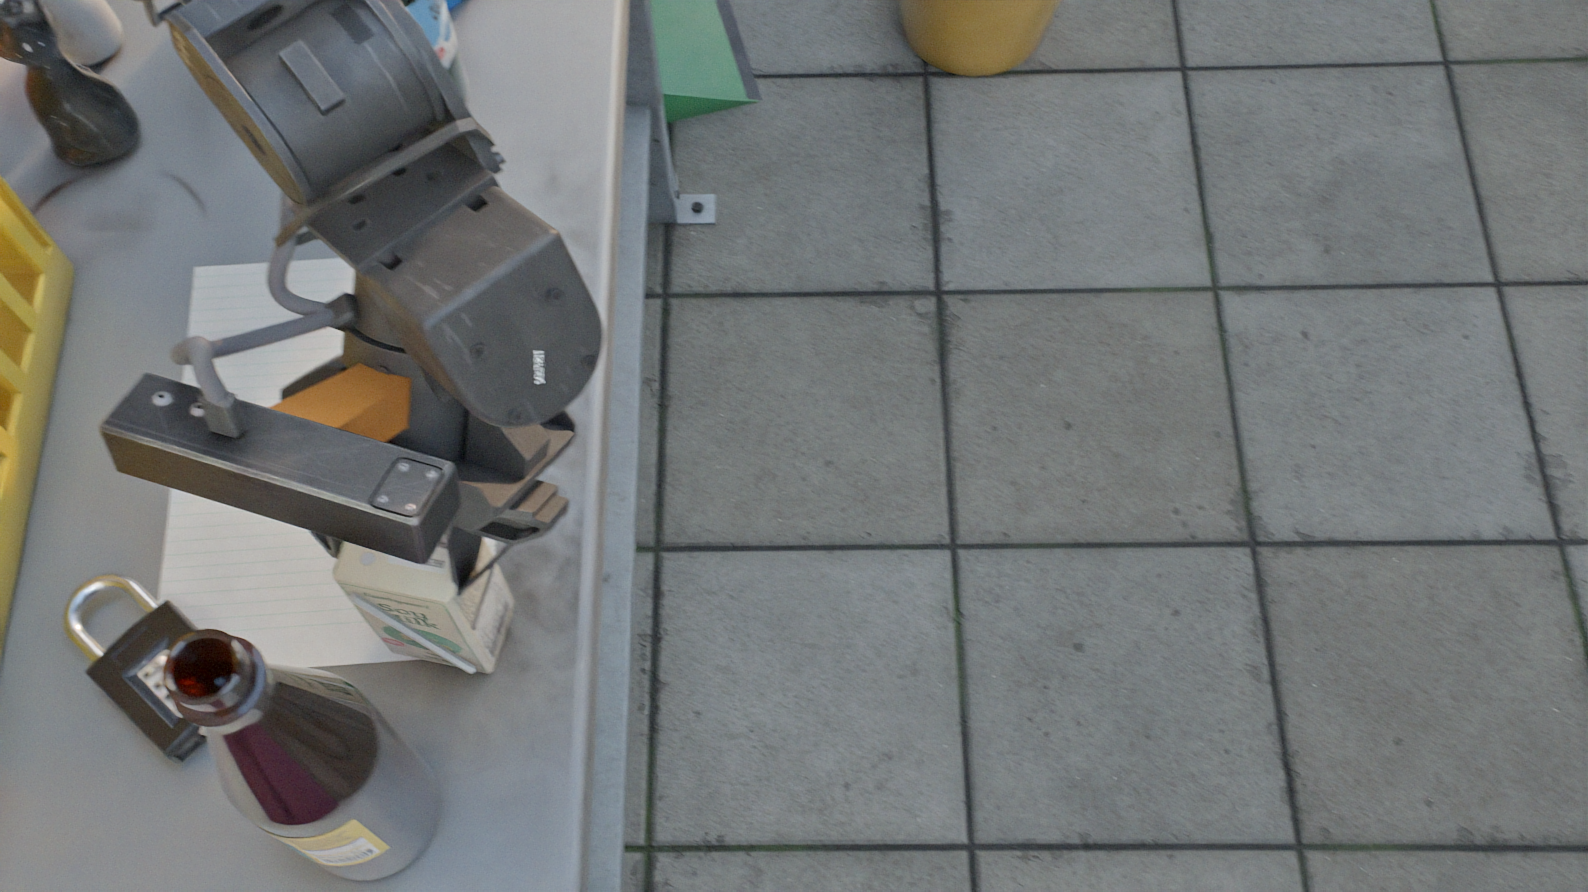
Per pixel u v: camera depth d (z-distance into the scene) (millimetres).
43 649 778
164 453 549
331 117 546
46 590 792
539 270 554
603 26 941
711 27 1874
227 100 552
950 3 1698
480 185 580
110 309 862
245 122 552
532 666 768
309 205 565
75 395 840
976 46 1769
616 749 1281
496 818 737
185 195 894
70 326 858
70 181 900
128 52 940
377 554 680
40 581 794
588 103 917
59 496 814
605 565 1351
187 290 867
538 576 789
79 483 817
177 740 737
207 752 754
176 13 542
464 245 560
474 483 612
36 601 789
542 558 793
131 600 788
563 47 935
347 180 609
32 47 822
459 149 600
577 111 914
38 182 900
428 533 541
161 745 736
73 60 927
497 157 591
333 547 684
